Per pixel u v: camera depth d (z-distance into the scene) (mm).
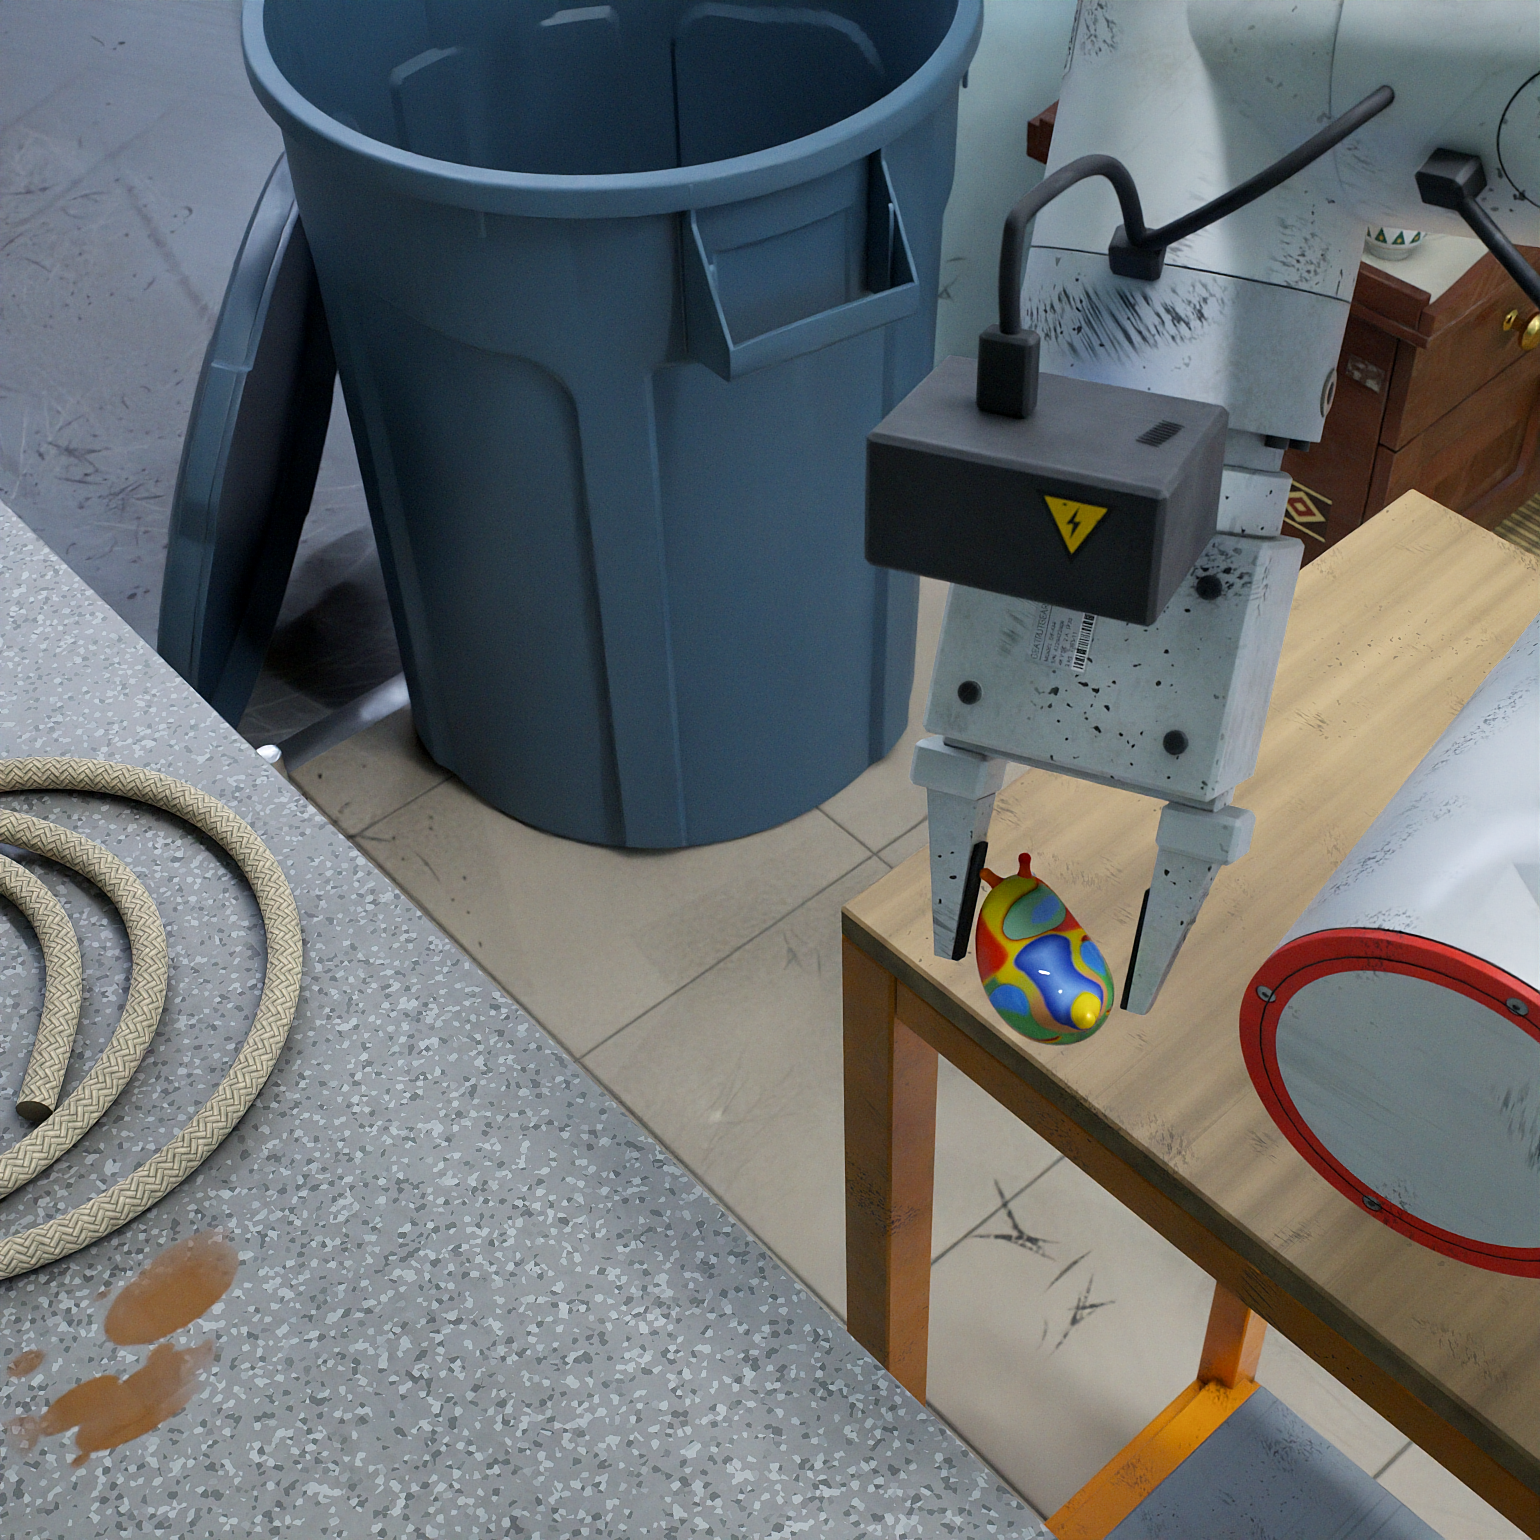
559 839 2053
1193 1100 781
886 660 1991
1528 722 619
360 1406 673
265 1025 756
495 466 1732
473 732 2012
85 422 2496
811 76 1966
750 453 1722
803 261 1622
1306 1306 741
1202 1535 1324
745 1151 1816
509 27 1957
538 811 2036
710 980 1937
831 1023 1901
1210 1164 763
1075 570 476
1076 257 540
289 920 788
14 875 805
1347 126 485
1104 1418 1649
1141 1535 1325
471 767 2060
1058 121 553
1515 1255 609
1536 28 470
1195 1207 762
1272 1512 1333
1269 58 508
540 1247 708
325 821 835
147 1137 741
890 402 1784
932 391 498
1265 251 526
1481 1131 587
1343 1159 630
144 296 2659
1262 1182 758
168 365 2564
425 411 1731
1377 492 1948
